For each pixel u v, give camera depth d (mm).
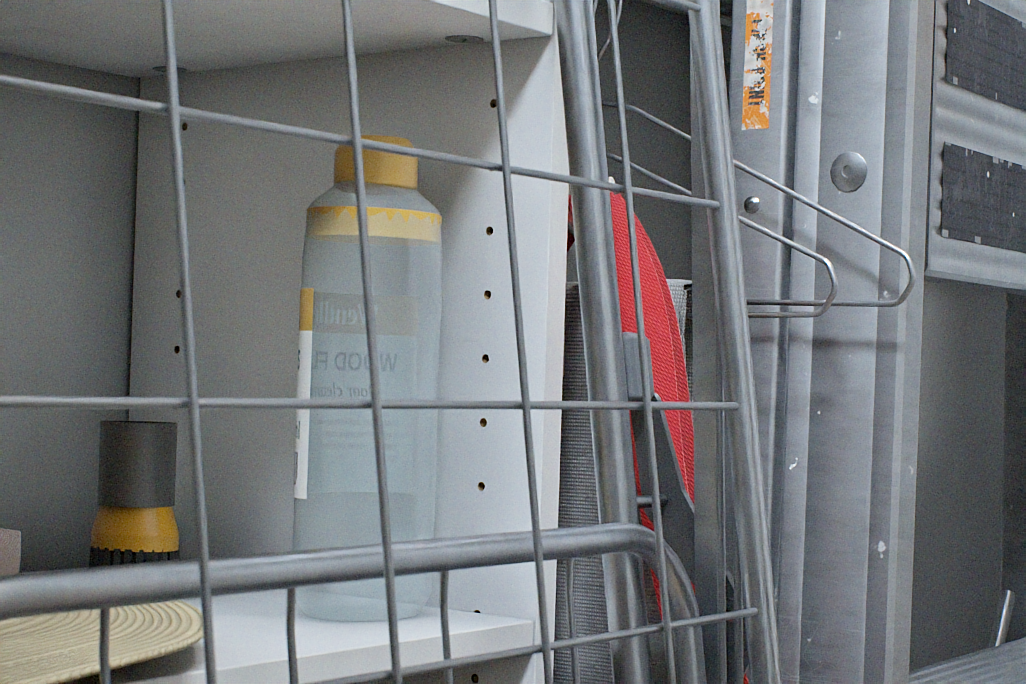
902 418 941
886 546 939
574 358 979
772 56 990
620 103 765
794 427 972
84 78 1061
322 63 1001
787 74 986
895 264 944
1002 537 1357
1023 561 1347
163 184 1074
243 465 1028
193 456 552
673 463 870
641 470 880
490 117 931
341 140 627
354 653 800
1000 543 1444
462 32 907
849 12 965
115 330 1083
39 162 1037
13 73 1022
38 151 1036
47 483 1046
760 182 991
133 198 1092
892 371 942
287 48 970
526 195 916
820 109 973
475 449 931
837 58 968
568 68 855
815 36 976
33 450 1038
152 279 1077
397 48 959
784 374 989
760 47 994
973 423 1460
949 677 1163
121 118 1084
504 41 927
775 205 985
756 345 988
